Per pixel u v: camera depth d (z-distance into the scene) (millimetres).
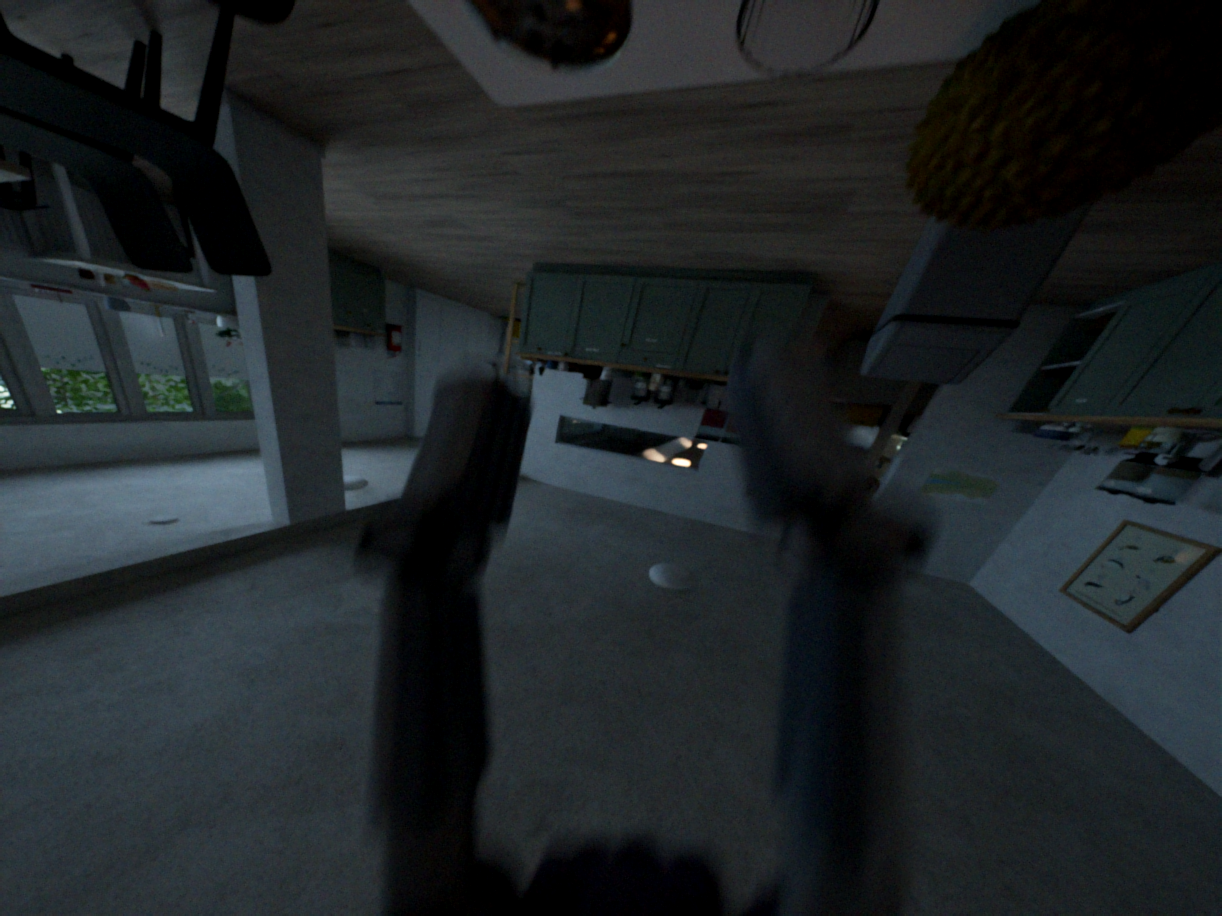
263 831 878
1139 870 1061
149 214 1452
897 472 2893
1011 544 2705
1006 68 216
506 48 246
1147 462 1797
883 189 1424
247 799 934
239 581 1754
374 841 888
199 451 3461
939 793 1205
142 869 790
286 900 775
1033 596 2372
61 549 1803
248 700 1188
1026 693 1752
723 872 923
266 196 1588
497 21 236
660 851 59
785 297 2407
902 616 2306
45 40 1263
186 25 1116
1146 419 1534
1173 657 1613
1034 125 218
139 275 2357
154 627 1420
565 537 2764
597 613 1899
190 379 3323
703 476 3443
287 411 1953
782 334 2470
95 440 2885
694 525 3427
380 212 2370
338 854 856
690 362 2734
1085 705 1726
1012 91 218
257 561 1930
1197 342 1489
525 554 2415
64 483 2492
